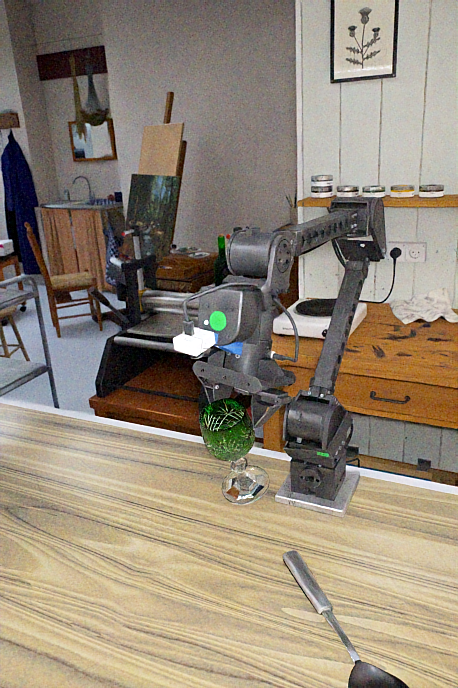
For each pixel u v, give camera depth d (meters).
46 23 5.784
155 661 0.752
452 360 1.596
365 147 2.006
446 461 2.272
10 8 5.585
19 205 6.107
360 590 0.846
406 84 1.881
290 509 1.036
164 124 4.610
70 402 3.561
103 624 0.814
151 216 4.761
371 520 0.995
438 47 1.805
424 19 1.796
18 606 0.855
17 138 6.007
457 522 0.977
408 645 0.753
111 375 2.126
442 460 2.279
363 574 0.876
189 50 4.815
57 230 6.173
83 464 1.220
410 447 2.322
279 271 0.722
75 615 0.832
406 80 1.877
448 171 1.913
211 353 1.925
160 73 5.003
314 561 0.908
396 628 0.779
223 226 5.236
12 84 5.798
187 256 4.289
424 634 0.767
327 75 1.981
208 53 4.750
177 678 0.726
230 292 0.668
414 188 1.901
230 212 5.156
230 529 0.993
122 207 5.938
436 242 2.007
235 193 5.071
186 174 5.225
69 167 6.270
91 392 3.685
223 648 0.765
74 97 5.577
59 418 1.431
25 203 6.159
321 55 1.968
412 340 1.761
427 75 1.845
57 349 4.490
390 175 2.000
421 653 0.740
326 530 0.977
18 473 1.201
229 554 0.934
